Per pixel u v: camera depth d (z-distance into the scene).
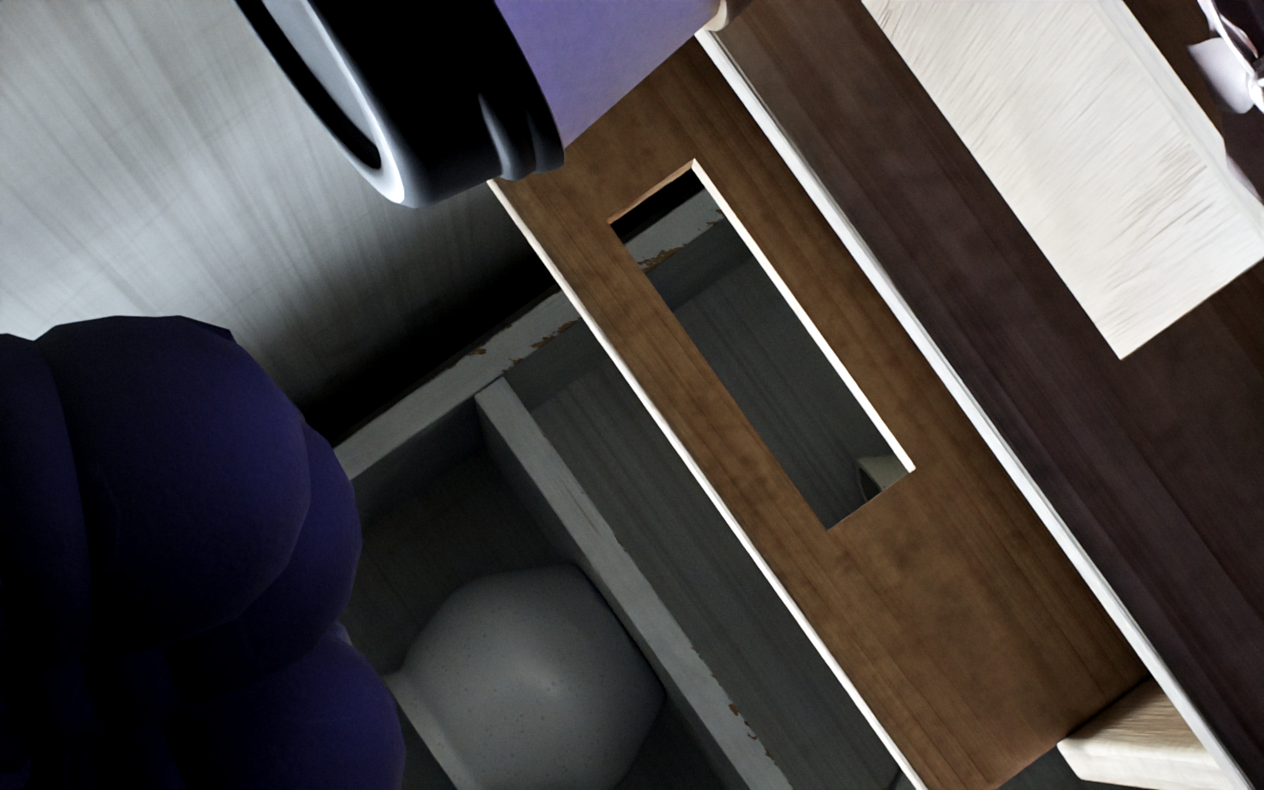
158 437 0.102
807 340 1.827
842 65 0.320
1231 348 0.318
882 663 0.632
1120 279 0.474
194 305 1.149
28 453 0.101
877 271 0.320
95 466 0.102
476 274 1.570
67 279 0.970
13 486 0.101
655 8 0.263
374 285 1.386
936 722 0.631
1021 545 0.636
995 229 0.319
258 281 1.190
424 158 0.262
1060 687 0.632
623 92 0.274
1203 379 0.318
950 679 0.632
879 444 1.821
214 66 0.849
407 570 1.803
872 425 1.823
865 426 1.822
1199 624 0.315
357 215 1.200
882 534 0.635
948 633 0.633
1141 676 0.634
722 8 0.272
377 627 1.798
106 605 0.103
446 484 1.810
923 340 0.321
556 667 1.563
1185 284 0.443
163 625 0.105
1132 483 0.316
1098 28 0.404
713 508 1.813
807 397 1.823
